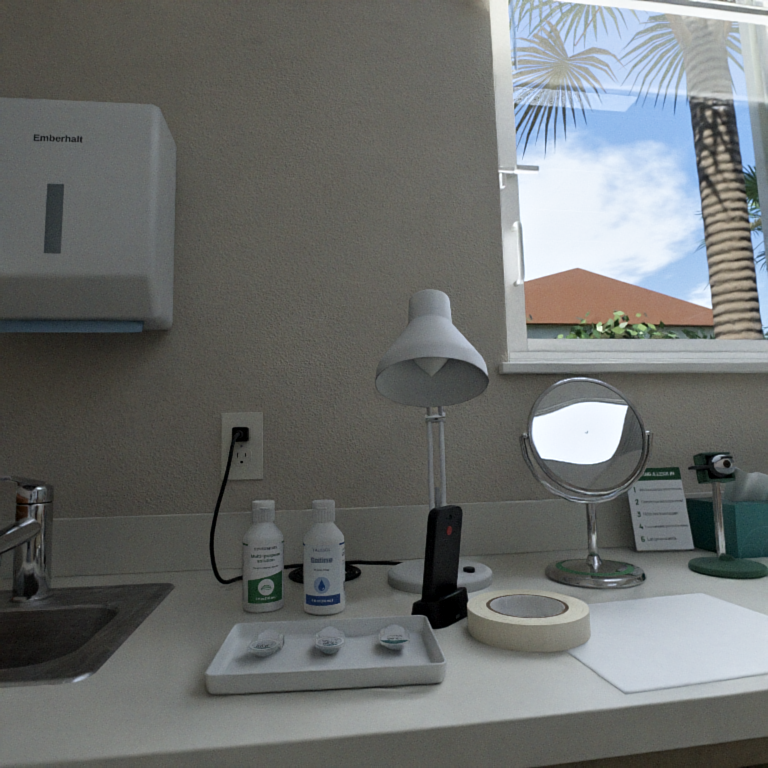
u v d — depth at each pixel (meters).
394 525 0.935
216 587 0.777
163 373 0.926
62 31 0.964
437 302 0.679
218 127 0.985
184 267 0.949
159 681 0.467
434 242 1.019
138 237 0.816
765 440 1.072
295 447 0.943
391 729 0.381
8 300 0.802
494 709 0.406
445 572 0.621
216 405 0.932
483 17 1.085
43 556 0.723
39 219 0.799
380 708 0.412
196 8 1.003
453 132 1.048
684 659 0.484
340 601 0.649
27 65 0.948
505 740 0.389
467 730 0.386
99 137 0.824
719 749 0.466
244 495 0.923
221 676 0.436
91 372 0.909
